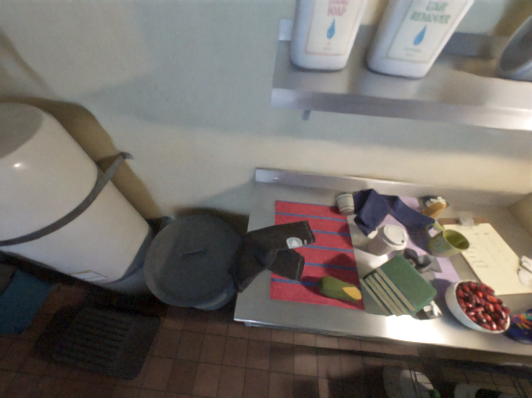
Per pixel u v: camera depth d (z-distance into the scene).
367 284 0.645
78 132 0.816
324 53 0.366
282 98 0.354
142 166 0.948
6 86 0.681
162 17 0.488
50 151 0.599
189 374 1.194
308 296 0.635
